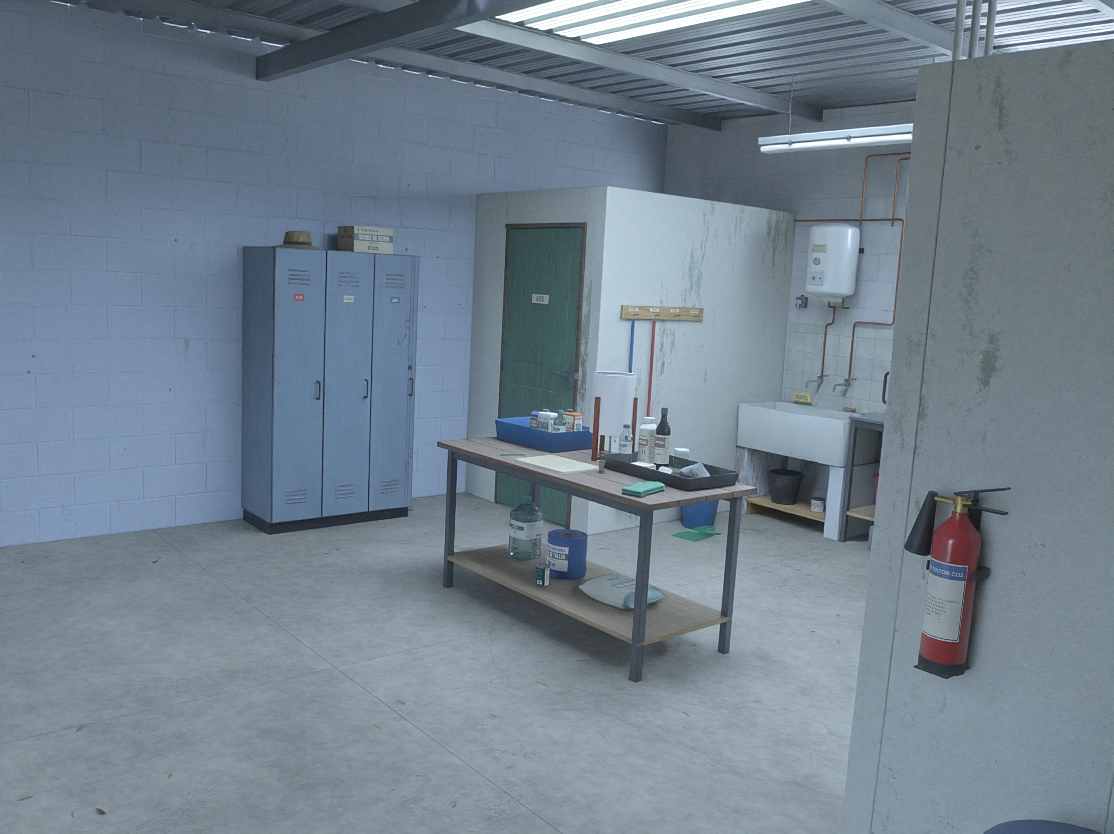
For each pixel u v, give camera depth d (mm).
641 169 8225
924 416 2526
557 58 6024
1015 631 2363
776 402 7448
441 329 7164
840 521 6615
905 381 2563
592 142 7834
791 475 7260
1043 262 2266
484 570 4940
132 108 5564
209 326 6048
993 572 2401
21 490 5479
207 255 5974
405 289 6342
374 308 6216
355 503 6334
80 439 5650
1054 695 2295
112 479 5800
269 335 5854
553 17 5061
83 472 5688
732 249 6939
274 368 5837
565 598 4571
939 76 2440
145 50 5561
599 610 4428
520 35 5306
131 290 5713
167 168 5741
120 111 5525
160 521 6024
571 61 6086
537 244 6662
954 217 2432
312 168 6332
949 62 2417
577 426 5101
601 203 6140
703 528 6632
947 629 2381
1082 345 2207
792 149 5545
